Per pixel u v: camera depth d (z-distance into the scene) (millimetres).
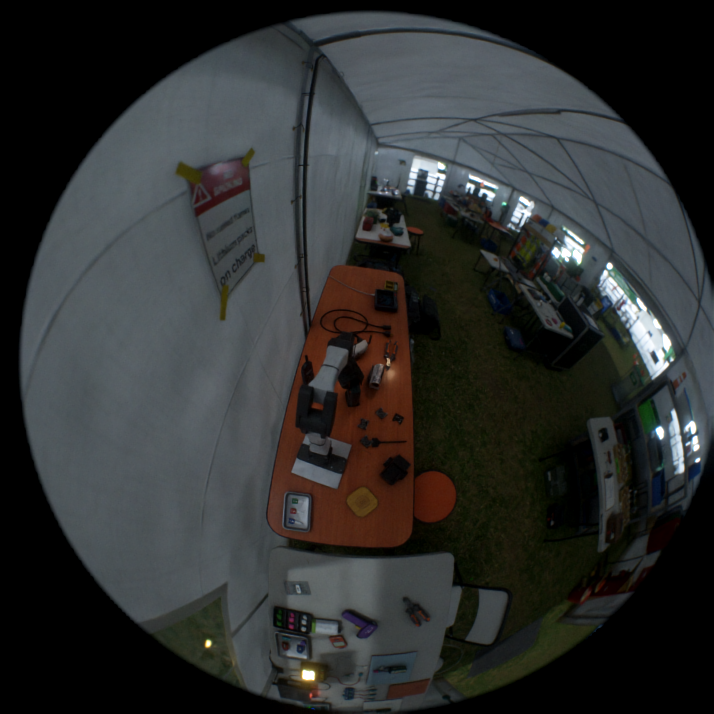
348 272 1599
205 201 222
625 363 3405
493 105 739
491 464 1585
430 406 1846
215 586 233
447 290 2977
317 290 1377
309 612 407
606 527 535
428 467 1537
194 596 141
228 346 447
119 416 140
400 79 469
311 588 486
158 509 177
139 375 184
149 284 180
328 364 571
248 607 328
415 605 459
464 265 3689
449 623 506
